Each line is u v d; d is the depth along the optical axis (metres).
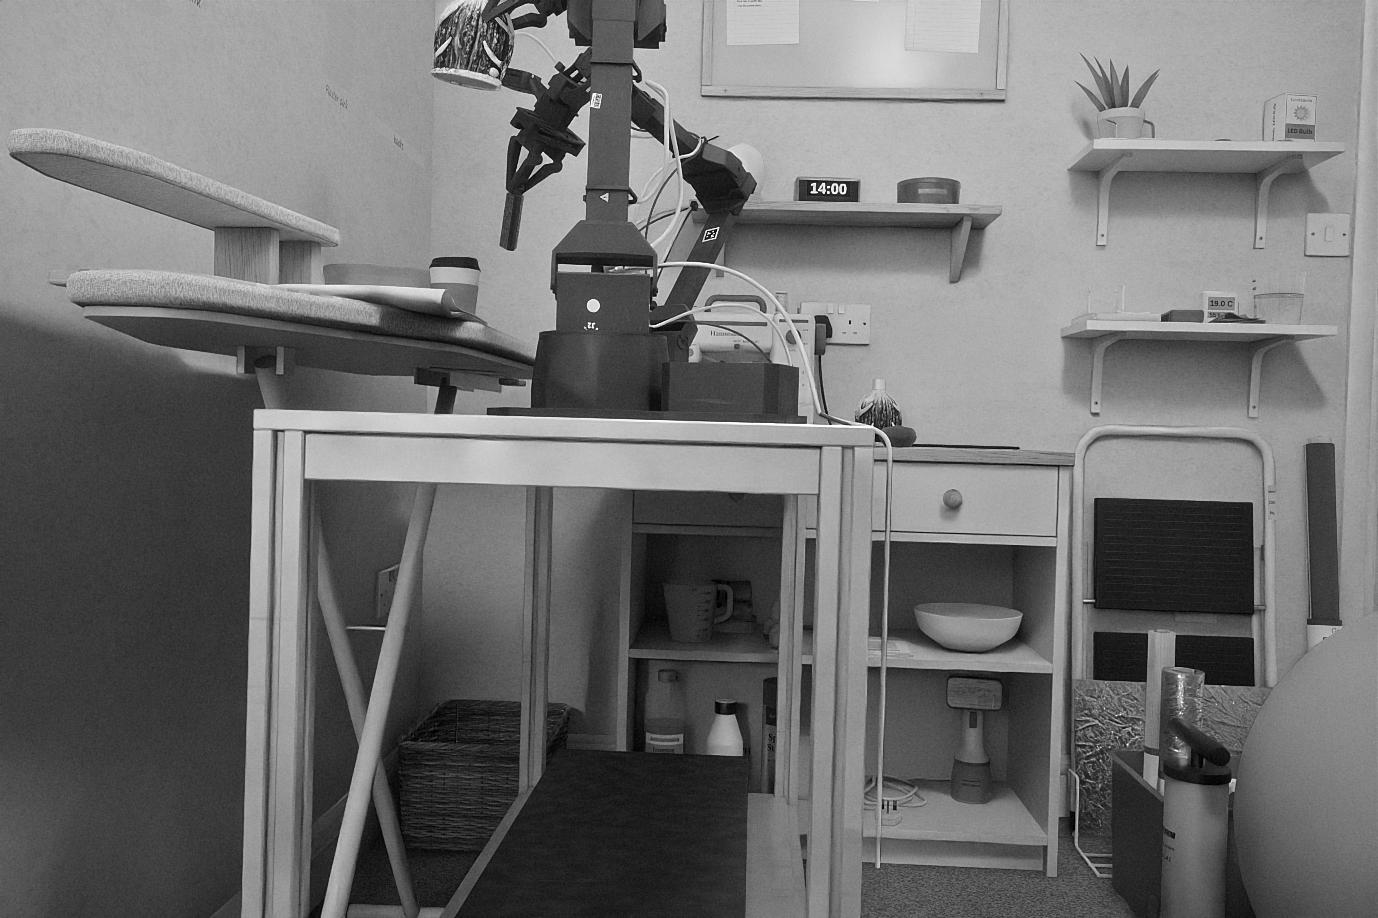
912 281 2.472
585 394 1.094
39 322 1.146
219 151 1.517
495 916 1.276
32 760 1.157
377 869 2.069
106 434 1.270
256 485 0.932
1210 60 2.437
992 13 2.445
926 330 2.472
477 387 1.749
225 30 1.526
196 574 1.487
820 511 0.911
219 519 1.546
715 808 1.656
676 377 1.084
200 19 1.458
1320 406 2.440
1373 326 2.421
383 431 0.926
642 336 1.110
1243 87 2.435
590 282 1.139
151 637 1.379
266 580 0.933
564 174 2.500
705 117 2.484
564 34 2.494
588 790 1.722
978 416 2.471
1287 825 1.380
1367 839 1.285
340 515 2.006
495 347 1.308
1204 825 1.674
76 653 1.226
